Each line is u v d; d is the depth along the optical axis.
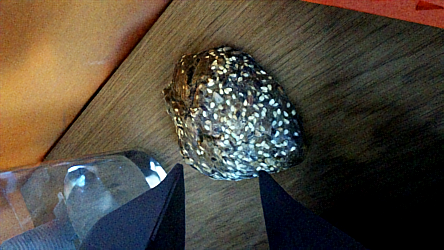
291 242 0.095
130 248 0.094
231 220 0.294
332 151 0.226
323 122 0.228
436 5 0.171
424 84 0.186
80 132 0.481
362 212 0.206
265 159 0.236
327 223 0.097
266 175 0.134
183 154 0.304
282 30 0.244
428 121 0.186
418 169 0.191
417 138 0.191
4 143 0.460
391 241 0.196
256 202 0.273
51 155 0.562
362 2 0.192
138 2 0.311
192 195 0.326
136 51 0.371
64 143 0.522
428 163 0.188
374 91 0.204
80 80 0.397
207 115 0.259
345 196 0.222
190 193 0.328
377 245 0.194
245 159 0.245
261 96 0.238
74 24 0.296
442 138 0.182
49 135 0.512
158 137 0.356
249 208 0.279
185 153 0.299
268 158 0.235
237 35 0.273
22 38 0.281
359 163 0.214
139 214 0.112
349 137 0.217
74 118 0.497
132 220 0.109
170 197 0.123
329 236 0.091
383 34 0.198
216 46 0.289
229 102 0.248
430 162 0.187
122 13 0.315
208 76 0.264
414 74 0.189
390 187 0.203
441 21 0.170
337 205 0.226
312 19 0.228
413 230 0.192
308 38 0.231
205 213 0.316
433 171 0.187
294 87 0.241
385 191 0.205
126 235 0.101
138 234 0.101
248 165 0.248
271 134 0.231
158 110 0.352
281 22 0.244
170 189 0.129
